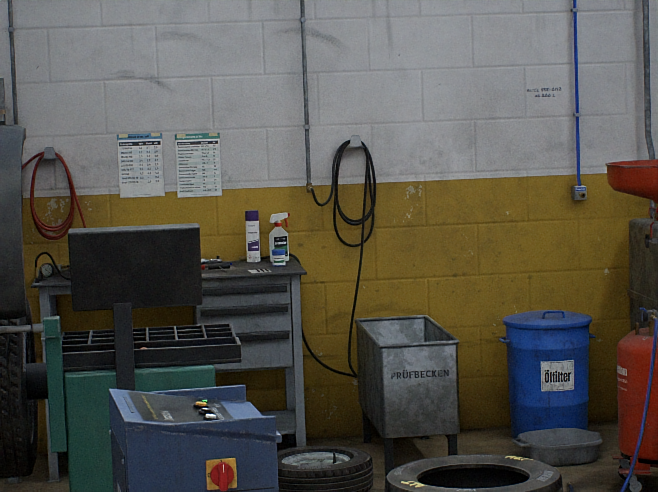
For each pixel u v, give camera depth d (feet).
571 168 26.156
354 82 25.632
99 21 25.100
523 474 19.113
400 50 25.666
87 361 17.533
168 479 12.045
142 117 25.314
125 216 25.430
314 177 25.704
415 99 25.766
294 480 21.999
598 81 26.070
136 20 25.162
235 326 23.842
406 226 25.944
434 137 25.858
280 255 24.542
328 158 25.701
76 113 25.194
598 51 26.023
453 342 23.086
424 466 18.868
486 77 25.860
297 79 25.527
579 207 26.231
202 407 12.859
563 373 24.905
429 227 25.987
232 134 25.495
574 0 25.778
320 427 26.098
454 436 23.321
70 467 17.493
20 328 17.124
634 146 26.238
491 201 26.060
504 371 26.351
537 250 26.221
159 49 25.244
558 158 26.116
